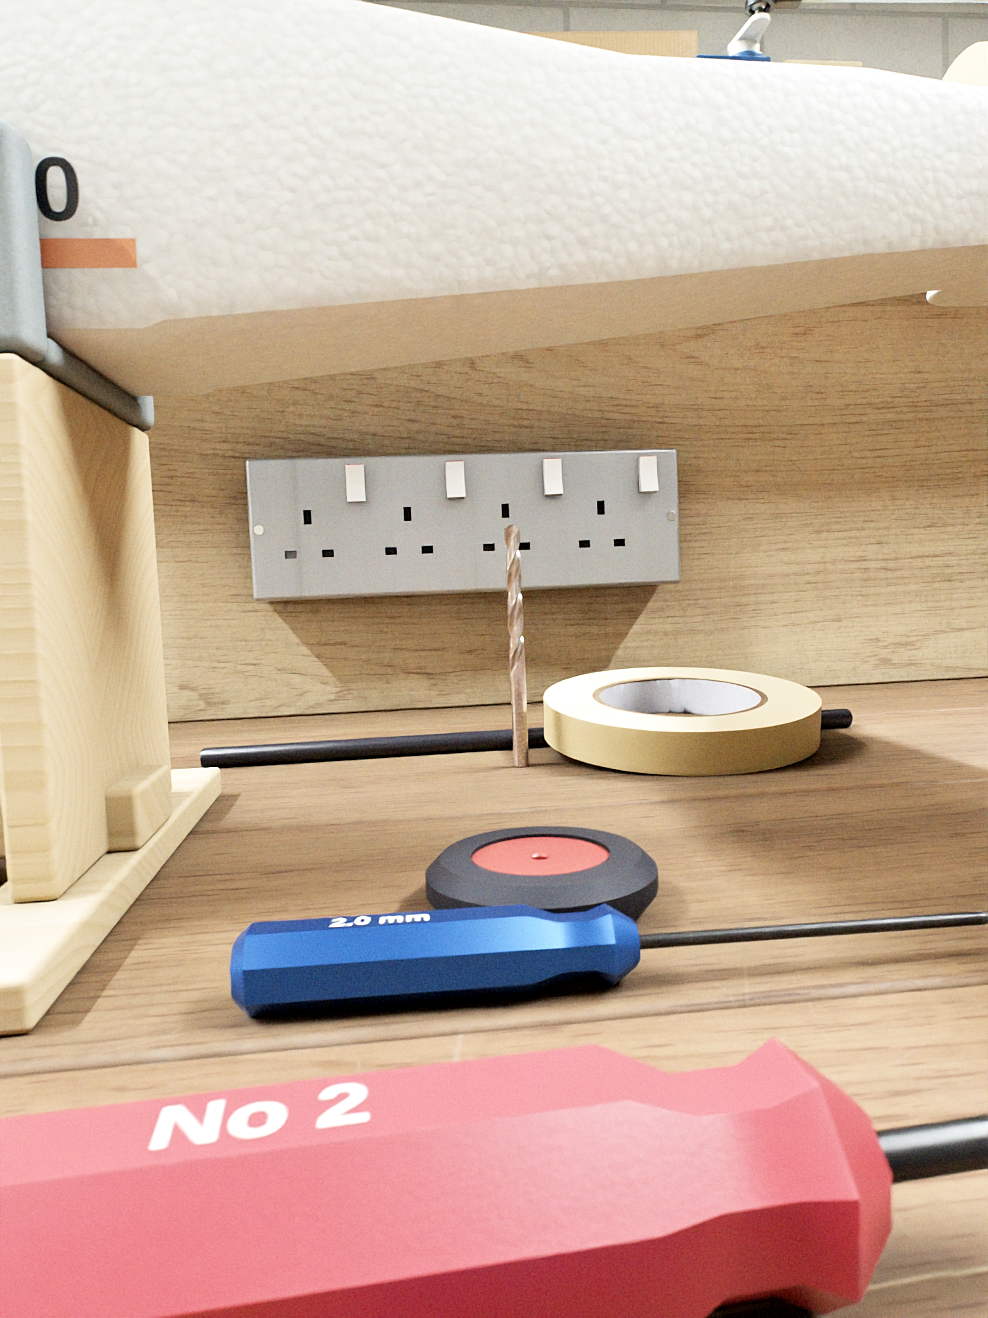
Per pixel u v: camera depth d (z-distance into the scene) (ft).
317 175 0.784
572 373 2.028
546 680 2.072
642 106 0.828
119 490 0.960
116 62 0.752
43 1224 0.285
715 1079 0.358
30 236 0.718
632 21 6.865
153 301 0.770
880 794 1.133
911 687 2.080
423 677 2.040
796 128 0.854
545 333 0.971
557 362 2.023
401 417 1.994
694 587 2.094
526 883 0.715
